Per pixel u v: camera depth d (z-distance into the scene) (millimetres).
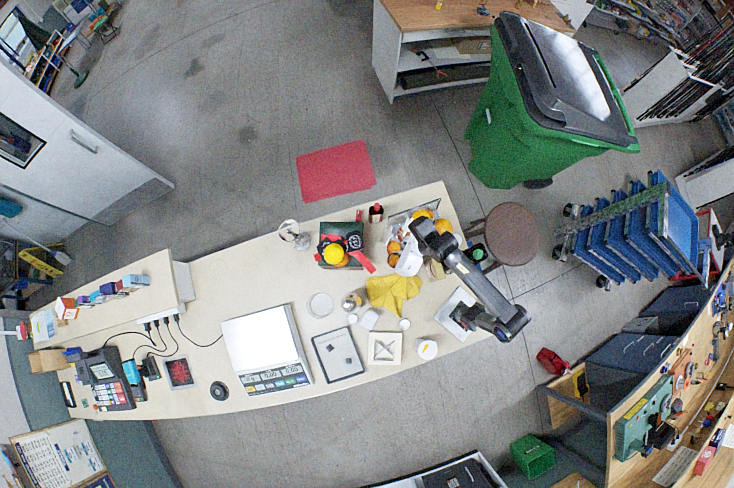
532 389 1848
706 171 2110
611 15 2495
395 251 1111
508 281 2004
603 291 1983
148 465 1411
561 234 1938
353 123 2225
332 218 1133
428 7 1411
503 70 1231
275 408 1828
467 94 2298
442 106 2266
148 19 2677
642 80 1817
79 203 1522
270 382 965
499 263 1380
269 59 2372
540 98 1022
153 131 2243
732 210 2210
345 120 2230
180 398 986
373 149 2182
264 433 1786
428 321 1064
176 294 923
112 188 1643
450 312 1055
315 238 1118
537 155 1456
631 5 1997
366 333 1055
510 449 1741
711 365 959
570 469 1290
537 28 1095
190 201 2105
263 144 2192
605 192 2153
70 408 912
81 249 2015
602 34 2682
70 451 741
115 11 2895
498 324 642
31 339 847
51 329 829
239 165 2159
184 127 2240
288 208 2094
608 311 1950
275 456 1750
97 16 2300
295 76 2323
